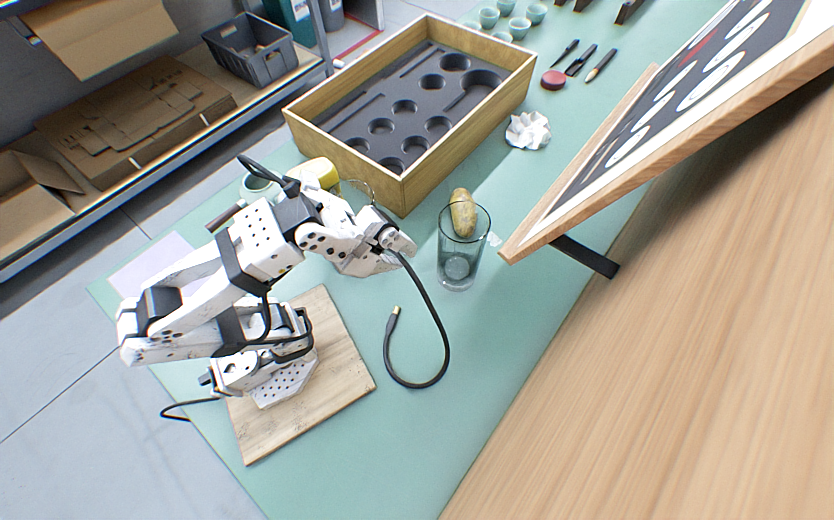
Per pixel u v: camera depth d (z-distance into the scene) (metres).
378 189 0.590
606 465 0.114
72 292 1.474
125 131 1.552
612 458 0.113
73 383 1.283
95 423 1.208
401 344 0.498
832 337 0.065
